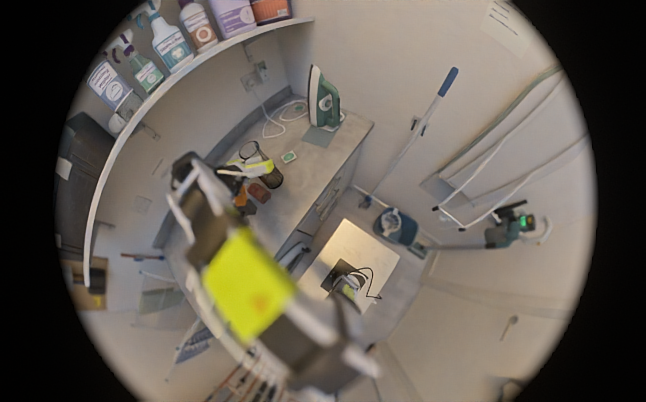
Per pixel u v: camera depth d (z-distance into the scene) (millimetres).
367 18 214
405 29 195
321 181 518
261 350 69
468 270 655
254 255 98
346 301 179
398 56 291
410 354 604
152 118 220
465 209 619
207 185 133
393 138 629
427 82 309
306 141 582
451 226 834
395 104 467
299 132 607
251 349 626
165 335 308
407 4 116
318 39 357
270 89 610
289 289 91
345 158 548
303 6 224
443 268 927
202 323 619
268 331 77
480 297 432
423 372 390
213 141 524
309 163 546
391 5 141
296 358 67
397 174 837
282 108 682
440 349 446
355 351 69
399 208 1173
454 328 482
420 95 367
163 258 447
